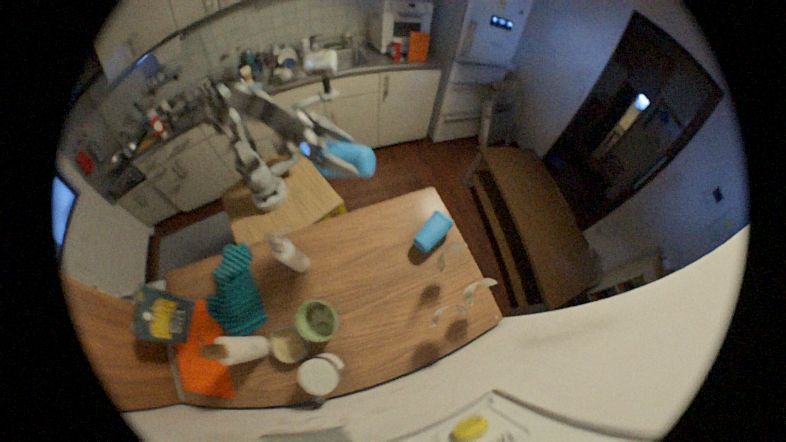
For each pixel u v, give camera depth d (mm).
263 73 1089
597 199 1978
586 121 2062
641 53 808
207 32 694
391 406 239
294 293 433
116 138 571
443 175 1825
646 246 892
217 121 339
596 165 2137
